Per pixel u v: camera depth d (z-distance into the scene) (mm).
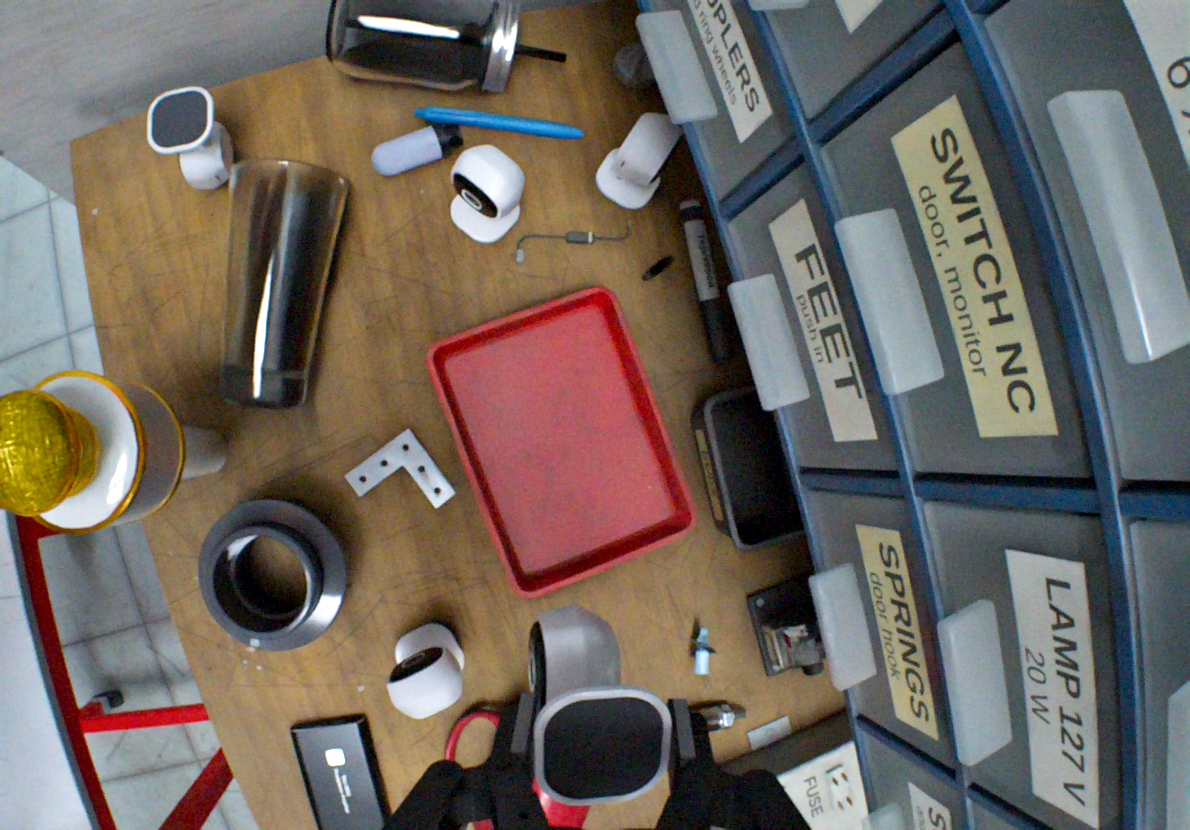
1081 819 162
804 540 575
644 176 488
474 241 533
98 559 1260
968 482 191
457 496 525
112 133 479
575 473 538
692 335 562
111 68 449
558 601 536
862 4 167
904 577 237
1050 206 134
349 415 512
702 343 564
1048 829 179
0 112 425
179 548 483
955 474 205
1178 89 92
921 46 152
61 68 417
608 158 549
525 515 530
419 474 516
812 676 574
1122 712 141
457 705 519
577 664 267
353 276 515
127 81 475
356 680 505
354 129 517
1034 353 152
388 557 513
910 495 219
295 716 495
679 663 552
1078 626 156
